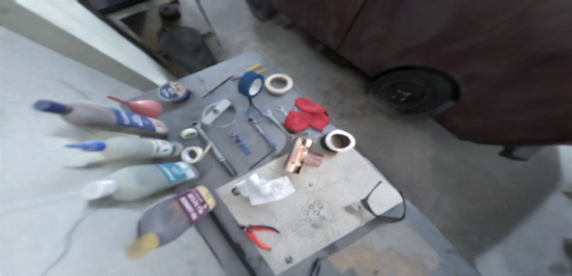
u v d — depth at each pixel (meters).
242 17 1.698
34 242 0.198
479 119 0.845
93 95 0.475
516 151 0.864
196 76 0.546
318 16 1.047
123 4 0.954
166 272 0.298
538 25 0.506
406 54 0.855
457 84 0.861
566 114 0.607
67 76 0.443
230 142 0.486
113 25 1.198
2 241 0.181
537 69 0.573
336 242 0.415
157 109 0.500
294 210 0.434
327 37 1.136
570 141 0.655
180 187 0.452
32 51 0.404
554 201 1.216
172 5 1.396
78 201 0.264
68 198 0.256
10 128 0.258
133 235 0.296
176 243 0.357
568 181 1.253
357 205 0.409
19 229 0.196
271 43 1.608
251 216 0.430
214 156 0.474
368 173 0.459
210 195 0.424
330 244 0.414
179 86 0.479
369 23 0.869
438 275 0.396
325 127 0.497
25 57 0.375
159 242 0.235
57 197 0.246
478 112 0.822
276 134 0.492
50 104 0.245
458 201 1.217
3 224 0.189
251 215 0.431
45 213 0.224
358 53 1.077
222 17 1.699
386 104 1.290
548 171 1.274
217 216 0.432
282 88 0.507
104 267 0.234
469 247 1.137
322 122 0.496
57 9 0.481
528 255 1.124
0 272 0.167
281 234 0.419
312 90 1.468
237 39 1.622
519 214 1.193
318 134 0.491
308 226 0.423
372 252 0.406
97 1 0.942
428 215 1.192
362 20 0.883
